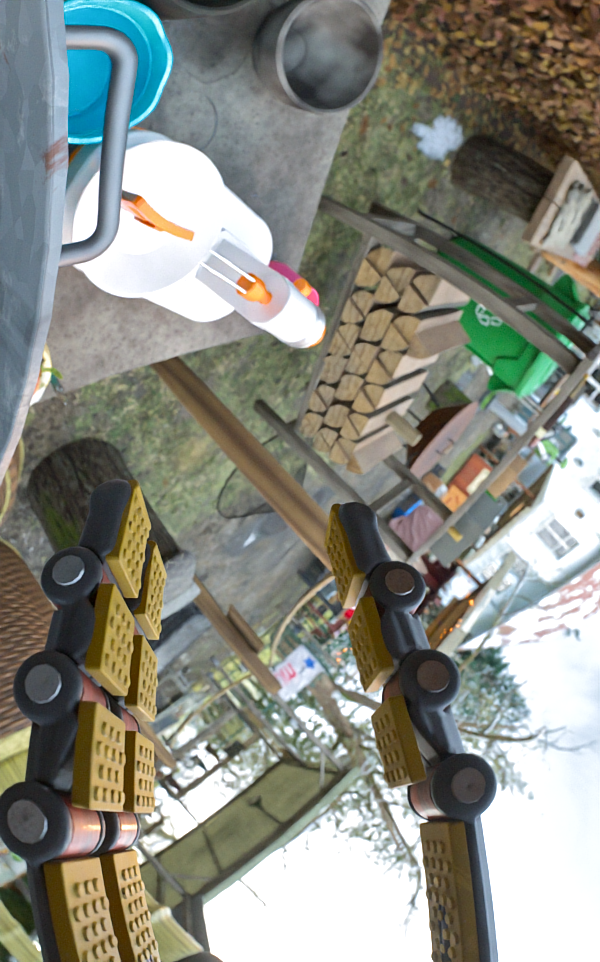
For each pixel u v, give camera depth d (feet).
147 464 4.567
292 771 15.826
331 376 4.213
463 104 3.071
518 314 2.427
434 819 0.216
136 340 1.296
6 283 0.382
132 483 0.322
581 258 5.780
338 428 4.584
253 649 4.582
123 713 0.266
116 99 0.289
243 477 6.610
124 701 0.266
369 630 0.291
